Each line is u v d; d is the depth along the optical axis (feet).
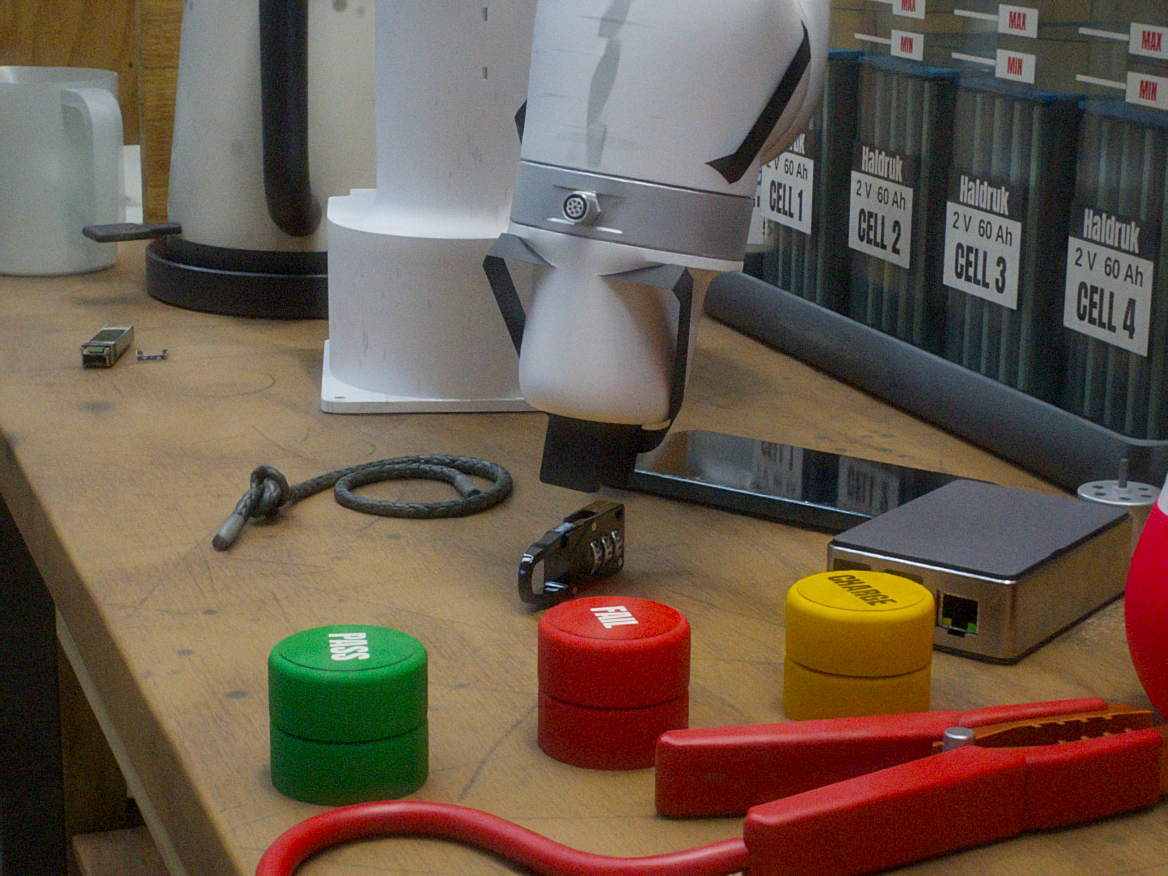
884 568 2.420
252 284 3.956
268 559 2.681
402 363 3.349
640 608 2.155
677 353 2.462
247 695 2.265
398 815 1.946
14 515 3.190
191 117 4.030
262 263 3.984
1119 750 1.984
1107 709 2.079
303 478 3.011
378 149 3.419
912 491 2.862
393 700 2.004
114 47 11.701
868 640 2.154
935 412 3.281
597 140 2.409
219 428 3.253
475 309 3.312
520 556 2.702
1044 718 2.056
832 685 2.172
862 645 2.156
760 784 1.990
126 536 2.761
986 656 2.372
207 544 2.734
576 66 2.418
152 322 3.931
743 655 2.388
